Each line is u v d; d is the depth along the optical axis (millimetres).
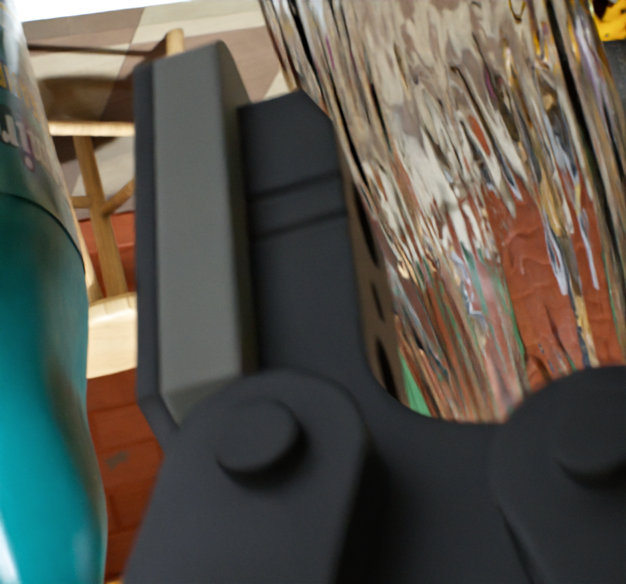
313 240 117
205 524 96
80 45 2701
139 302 112
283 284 115
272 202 121
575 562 87
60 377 390
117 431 3243
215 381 105
